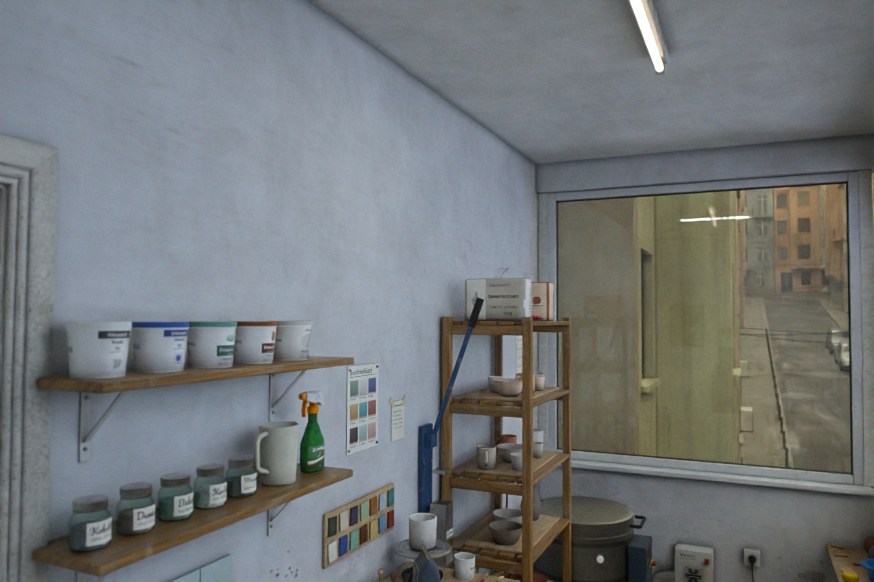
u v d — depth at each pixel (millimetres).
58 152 1332
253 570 1841
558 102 3087
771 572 3691
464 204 3246
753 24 2250
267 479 1744
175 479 1438
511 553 2854
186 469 1627
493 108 3182
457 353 3146
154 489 1538
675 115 3273
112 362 1266
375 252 2466
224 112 1760
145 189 1526
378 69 2502
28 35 1278
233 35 1794
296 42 2046
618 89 2905
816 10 2142
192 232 1654
